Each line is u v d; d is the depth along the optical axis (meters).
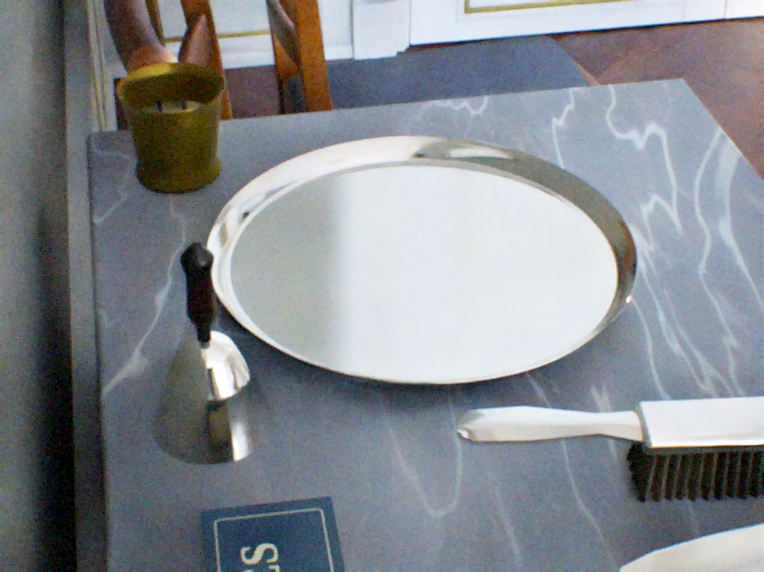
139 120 0.891
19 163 0.834
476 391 0.761
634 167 0.954
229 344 0.709
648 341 0.798
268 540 0.638
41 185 0.985
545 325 0.797
